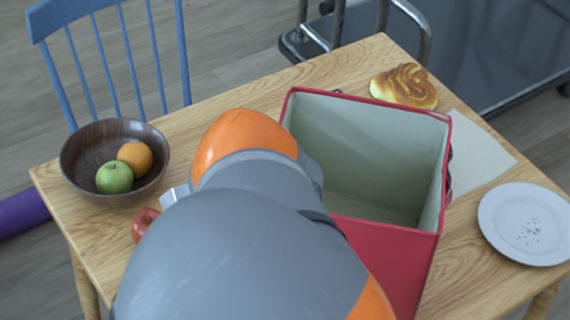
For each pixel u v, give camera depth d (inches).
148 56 120.35
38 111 110.99
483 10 113.89
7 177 102.36
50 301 90.11
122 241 59.56
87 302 74.33
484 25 111.42
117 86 115.41
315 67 74.48
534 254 60.38
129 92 114.68
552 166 109.66
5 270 92.54
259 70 119.59
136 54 120.52
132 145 62.03
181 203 24.92
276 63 120.92
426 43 85.37
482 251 60.92
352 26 109.22
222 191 25.14
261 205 24.75
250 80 117.94
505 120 115.46
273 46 123.65
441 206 48.87
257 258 23.47
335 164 59.66
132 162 61.48
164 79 117.01
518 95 101.66
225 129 38.31
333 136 57.79
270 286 23.42
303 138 58.53
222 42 123.60
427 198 57.80
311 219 29.92
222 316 23.46
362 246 49.22
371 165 59.02
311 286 23.82
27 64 117.66
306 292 23.71
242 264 23.38
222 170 32.21
